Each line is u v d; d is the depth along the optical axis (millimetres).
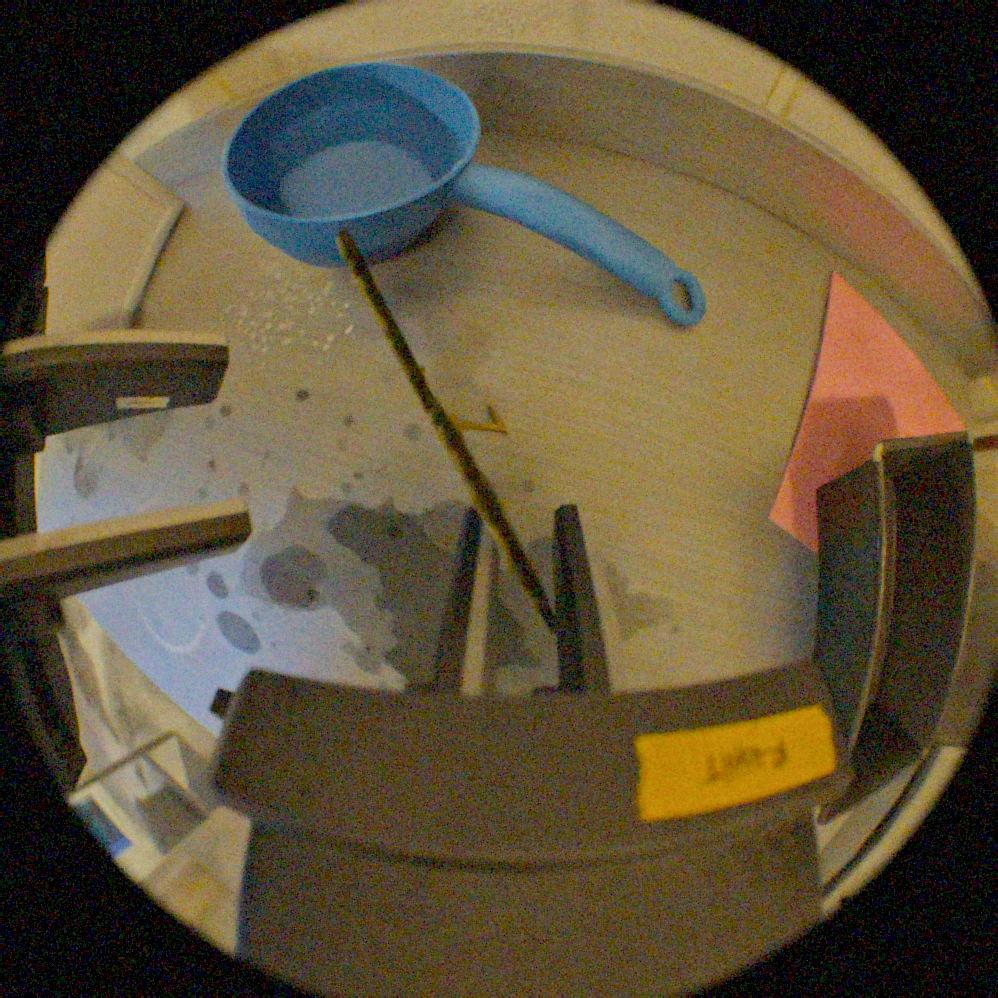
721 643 177
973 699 279
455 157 151
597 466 182
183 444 207
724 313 174
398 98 124
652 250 146
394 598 192
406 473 191
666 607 179
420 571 191
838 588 143
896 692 140
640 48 87
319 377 195
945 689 94
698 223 173
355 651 195
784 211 157
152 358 52
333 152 154
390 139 157
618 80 111
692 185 172
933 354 151
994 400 133
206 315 205
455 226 187
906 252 107
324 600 196
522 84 132
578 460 183
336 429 194
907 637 140
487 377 186
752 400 173
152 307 214
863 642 115
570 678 65
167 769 1178
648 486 180
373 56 110
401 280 190
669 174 174
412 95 121
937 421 151
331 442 194
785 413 171
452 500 189
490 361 186
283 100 91
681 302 176
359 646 195
